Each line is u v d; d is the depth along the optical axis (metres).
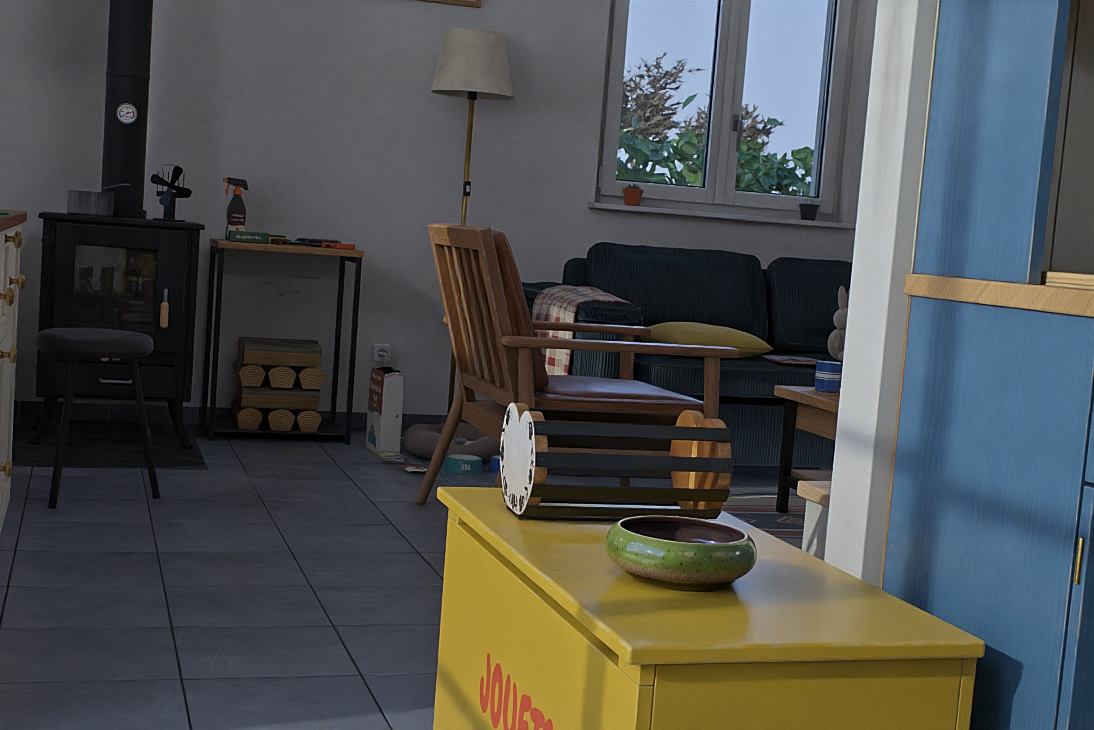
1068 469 1.548
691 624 1.547
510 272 3.827
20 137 5.403
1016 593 1.623
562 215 6.071
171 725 2.405
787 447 4.703
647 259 5.832
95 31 5.440
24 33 5.367
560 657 1.700
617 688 1.520
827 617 1.620
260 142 5.667
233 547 3.692
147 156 5.546
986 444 1.689
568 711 1.665
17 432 5.182
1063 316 1.567
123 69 5.118
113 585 3.247
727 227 6.302
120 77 5.121
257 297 5.731
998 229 1.685
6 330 3.066
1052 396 1.578
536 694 1.781
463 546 2.145
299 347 5.456
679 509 2.052
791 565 1.872
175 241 4.980
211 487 4.454
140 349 4.018
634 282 5.766
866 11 6.385
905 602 1.719
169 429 5.512
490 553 2.010
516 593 1.879
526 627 1.832
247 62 5.618
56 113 5.432
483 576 2.034
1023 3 1.659
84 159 5.479
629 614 1.568
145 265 5.334
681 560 1.658
